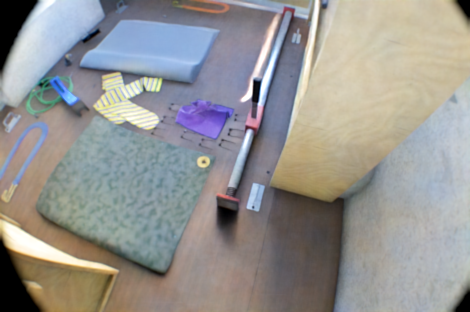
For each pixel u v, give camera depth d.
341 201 0.750
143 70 0.973
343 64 0.320
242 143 0.795
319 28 0.709
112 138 0.806
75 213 0.647
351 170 0.549
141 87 0.933
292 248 0.666
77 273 0.440
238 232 0.680
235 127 0.876
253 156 0.816
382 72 0.312
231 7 1.334
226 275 0.619
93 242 0.614
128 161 0.770
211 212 0.705
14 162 0.737
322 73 0.343
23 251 0.291
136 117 0.866
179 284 0.598
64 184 0.687
